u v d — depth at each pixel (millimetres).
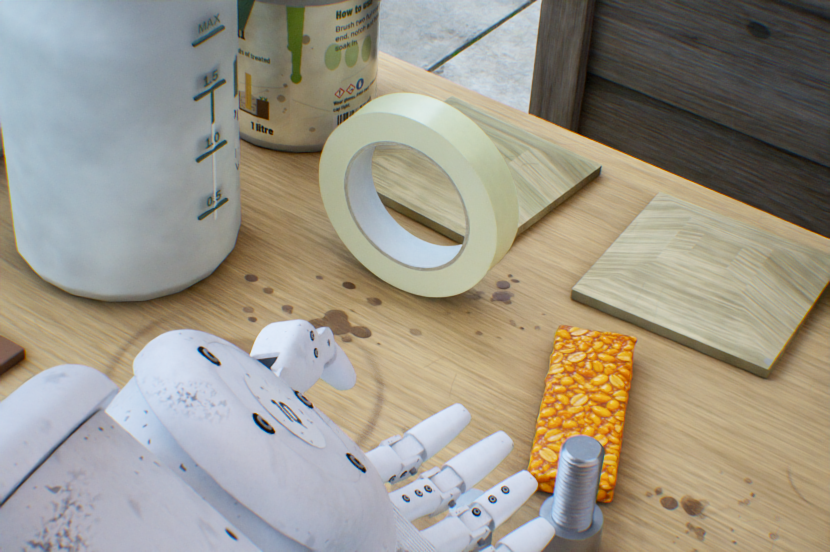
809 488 804
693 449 822
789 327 891
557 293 918
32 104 812
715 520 783
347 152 878
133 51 785
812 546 773
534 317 899
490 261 862
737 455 820
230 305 893
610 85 1324
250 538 394
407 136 848
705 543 771
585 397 826
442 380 853
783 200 1271
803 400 857
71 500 331
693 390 858
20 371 840
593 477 725
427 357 867
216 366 409
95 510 333
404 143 852
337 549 406
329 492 399
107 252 857
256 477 387
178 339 414
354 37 980
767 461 818
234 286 906
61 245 860
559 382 834
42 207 852
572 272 934
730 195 1299
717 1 1222
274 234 947
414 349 872
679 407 847
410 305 902
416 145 848
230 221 900
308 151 1016
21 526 325
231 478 387
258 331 876
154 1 789
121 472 343
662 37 1264
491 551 619
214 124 844
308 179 994
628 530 774
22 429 328
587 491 728
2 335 862
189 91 816
